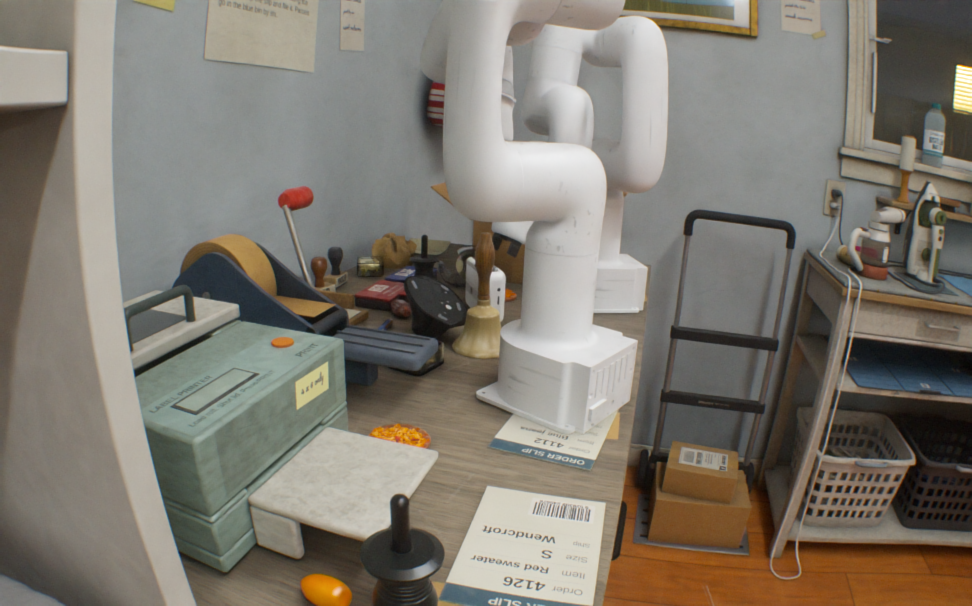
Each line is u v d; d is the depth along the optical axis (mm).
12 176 207
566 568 412
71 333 218
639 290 1016
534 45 889
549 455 568
